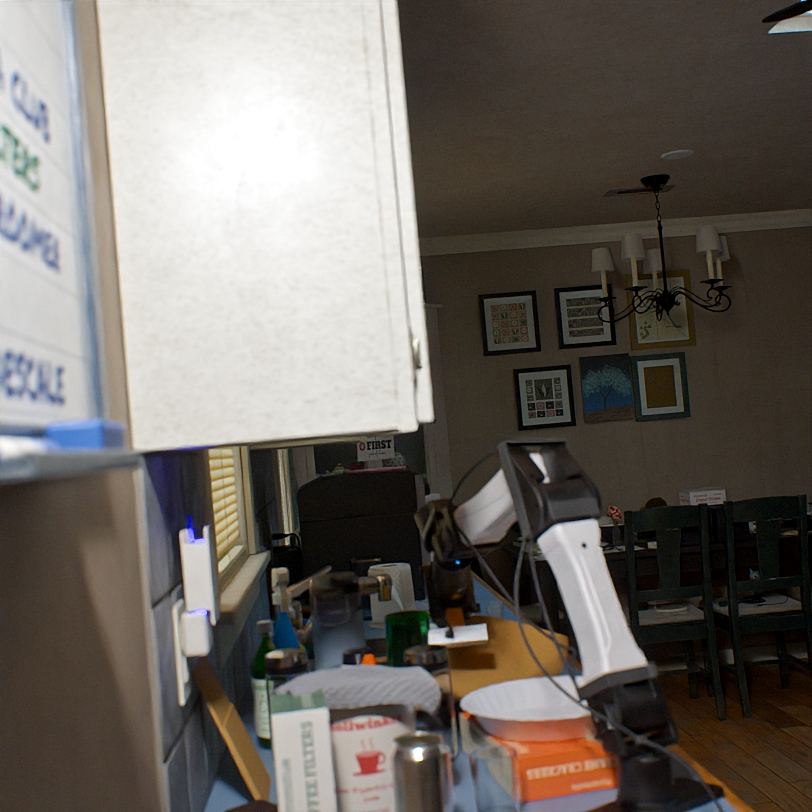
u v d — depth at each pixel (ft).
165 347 4.002
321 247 4.050
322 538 10.192
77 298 3.139
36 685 2.518
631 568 16.889
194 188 4.030
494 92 12.046
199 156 4.035
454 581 5.641
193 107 4.040
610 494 20.510
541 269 20.587
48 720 2.593
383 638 8.706
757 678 19.300
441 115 12.727
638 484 20.550
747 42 11.144
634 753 4.261
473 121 13.083
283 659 5.410
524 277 20.562
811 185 18.622
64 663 2.784
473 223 19.339
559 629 17.455
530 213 18.898
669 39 10.855
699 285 20.762
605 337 20.570
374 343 4.049
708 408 20.685
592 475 20.503
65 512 2.929
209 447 4.930
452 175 15.676
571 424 20.424
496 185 16.548
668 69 11.782
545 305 20.566
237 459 8.819
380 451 19.033
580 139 14.330
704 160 16.117
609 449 20.540
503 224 19.675
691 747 15.602
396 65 4.136
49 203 2.898
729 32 10.806
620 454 20.550
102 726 3.146
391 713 4.413
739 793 13.540
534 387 20.455
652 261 17.698
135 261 4.007
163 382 3.997
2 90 2.522
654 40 10.846
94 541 3.249
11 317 2.445
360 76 4.083
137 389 3.990
